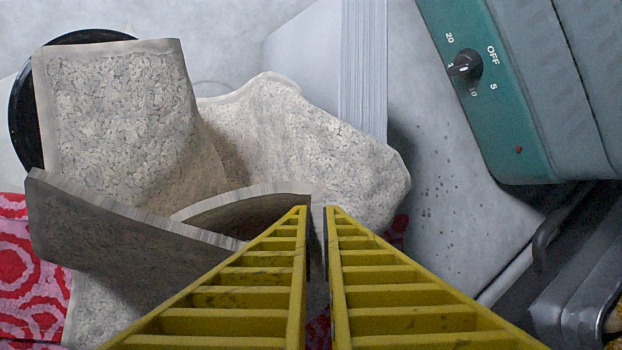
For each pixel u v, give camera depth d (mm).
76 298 288
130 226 153
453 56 469
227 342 81
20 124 203
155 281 280
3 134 307
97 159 213
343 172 278
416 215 473
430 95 490
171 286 283
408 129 473
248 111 344
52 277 302
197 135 246
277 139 310
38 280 298
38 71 204
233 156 351
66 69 210
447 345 80
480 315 89
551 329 479
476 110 480
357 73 296
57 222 163
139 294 291
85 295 289
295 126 292
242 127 351
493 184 528
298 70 339
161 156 227
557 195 586
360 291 100
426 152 483
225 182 319
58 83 208
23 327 288
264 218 282
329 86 299
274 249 132
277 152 315
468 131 513
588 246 517
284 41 363
